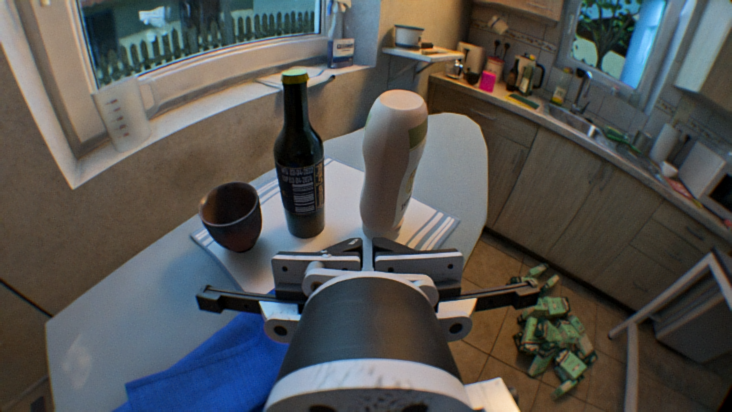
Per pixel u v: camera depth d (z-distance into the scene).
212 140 0.475
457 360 0.916
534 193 1.135
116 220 0.341
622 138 0.875
